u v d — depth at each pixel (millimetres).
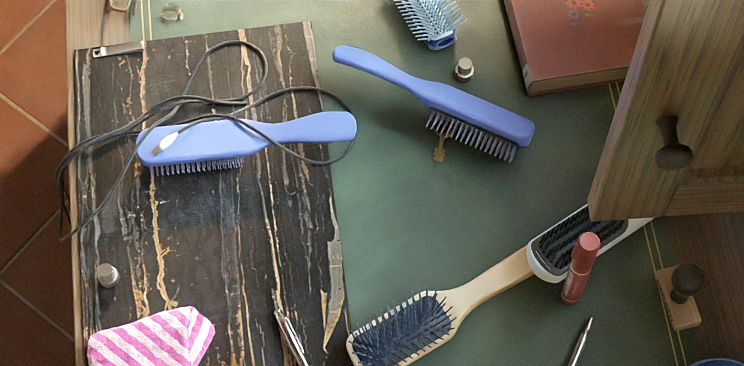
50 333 2043
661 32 654
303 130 1271
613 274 1246
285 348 1215
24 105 2229
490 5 1385
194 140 1269
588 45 1325
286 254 1258
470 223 1272
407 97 1336
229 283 1245
